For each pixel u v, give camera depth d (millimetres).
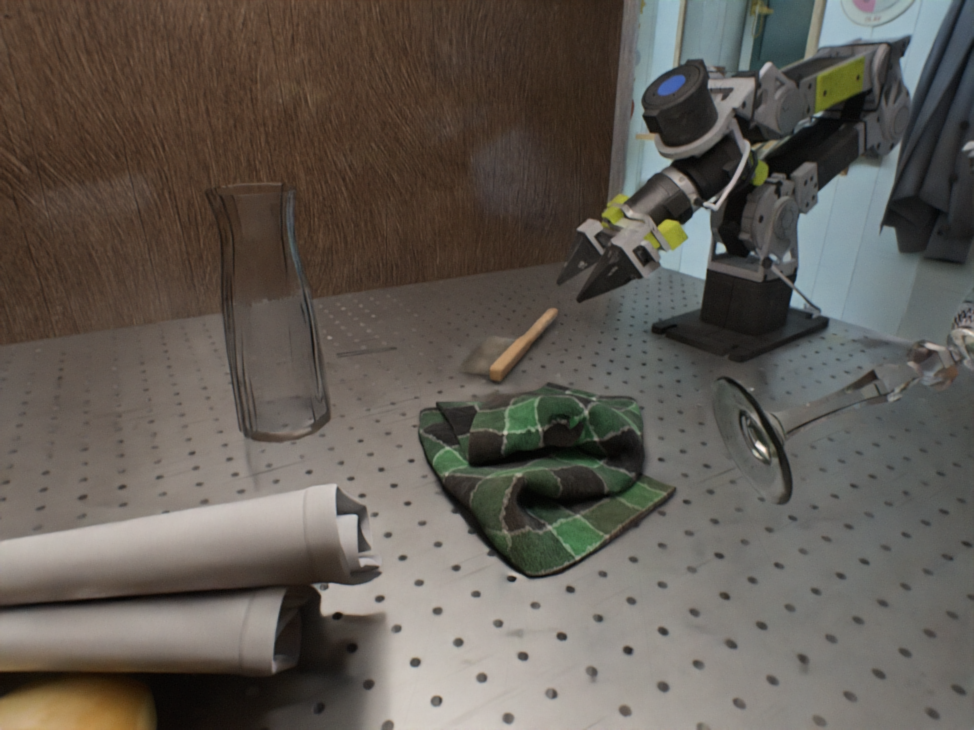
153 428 531
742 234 682
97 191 700
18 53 625
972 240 1357
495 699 293
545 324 747
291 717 284
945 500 443
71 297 723
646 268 570
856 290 1672
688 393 602
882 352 705
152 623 231
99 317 746
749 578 370
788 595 356
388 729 285
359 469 474
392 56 816
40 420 543
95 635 226
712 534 406
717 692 297
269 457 489
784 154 728
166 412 558
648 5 2031
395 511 426
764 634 330
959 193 1283
